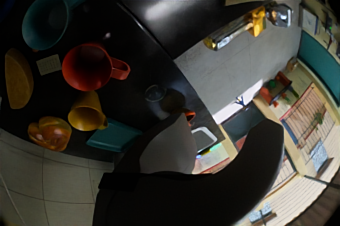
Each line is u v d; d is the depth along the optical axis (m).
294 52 1.739
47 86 0.165
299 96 1.725
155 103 0.323
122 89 0.252
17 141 0.182
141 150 0.083
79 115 0.217
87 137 0.311
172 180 0.054
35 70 0.128
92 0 0.102
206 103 2.047
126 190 0.056
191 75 1.447
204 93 1.812
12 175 0.109
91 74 0.171
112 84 0.233
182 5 0.153
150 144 0.088
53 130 0.202
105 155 0.454
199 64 1.349
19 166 0.152
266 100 2.392
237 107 2.684
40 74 0.140
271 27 1.083
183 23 0.181
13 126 0.159
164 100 0.326
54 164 0.286
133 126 0.367
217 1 0.153
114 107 0.282
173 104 0.352
